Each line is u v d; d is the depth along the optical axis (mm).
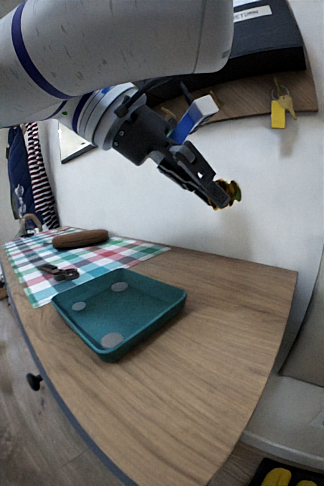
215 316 197
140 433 88
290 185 268
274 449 415
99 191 635
